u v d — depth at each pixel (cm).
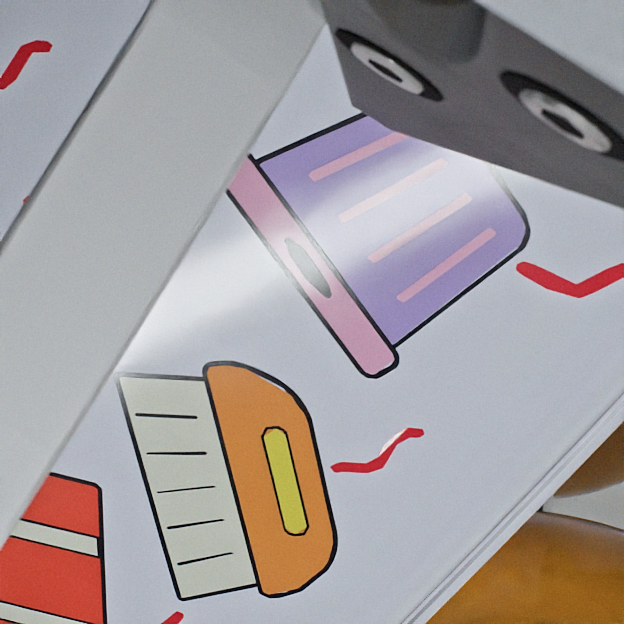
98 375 9.1
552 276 15.1
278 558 17.2
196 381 16.3
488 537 16.7
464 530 16.6
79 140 8.9
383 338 15.7
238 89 9.1
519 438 15.9
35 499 17.4
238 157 9.1
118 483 17.1
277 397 16.2
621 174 8.0
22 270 8.9
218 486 16.9
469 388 15.8
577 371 15.5
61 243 8.9
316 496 16.7
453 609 31.9
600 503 52.1
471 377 15.7
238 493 16.9
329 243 15.3
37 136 15.4
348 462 16.4
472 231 15.0
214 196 9.1
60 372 9.0
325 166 15.0
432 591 17.1
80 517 17.4
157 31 9.0
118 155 8.9
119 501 17.2
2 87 15.2
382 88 10.4
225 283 15.8
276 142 15.0
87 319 9.0
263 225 15.4
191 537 17.3
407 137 14.7
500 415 15.9
